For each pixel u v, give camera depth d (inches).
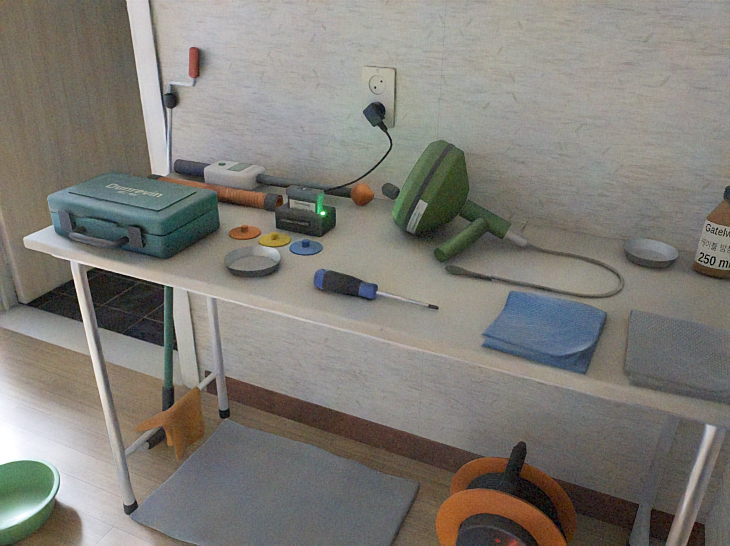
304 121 55.21
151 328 88.26
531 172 48.79
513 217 50.91
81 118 94.92
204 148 61.01
